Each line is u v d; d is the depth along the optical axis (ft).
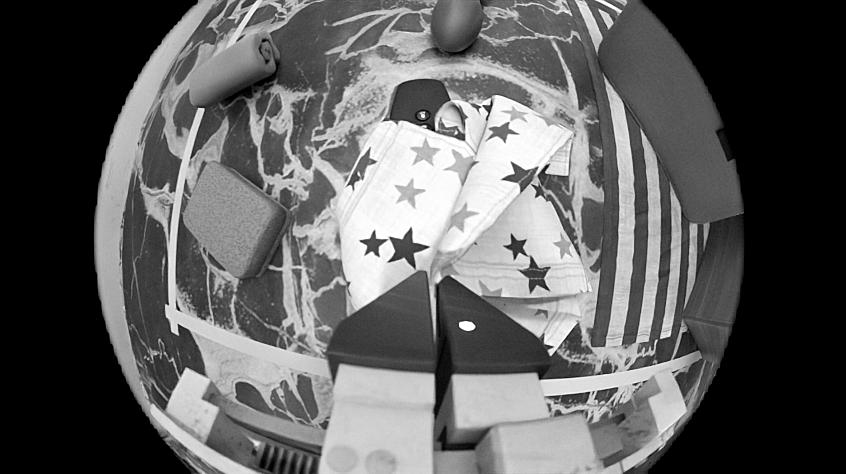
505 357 0.192
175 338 0.627
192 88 0.502
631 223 0.581
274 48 0.609
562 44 0.623
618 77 0.543
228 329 0.618
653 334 0.557
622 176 0.589
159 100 0.704
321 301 0.610
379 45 0.646
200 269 0.633
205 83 0.506
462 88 0.625
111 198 0.554
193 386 0.166
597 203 0.593
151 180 0.670
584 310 0.579
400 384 0.178
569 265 0.501
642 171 0.587
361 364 0.186
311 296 0.612
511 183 0.396
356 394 0.165
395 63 0.639
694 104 0.316
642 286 0.569
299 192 0.628
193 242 0.639
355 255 0.526
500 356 0.193
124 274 0.661
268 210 0.528
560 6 0.634
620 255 0.578
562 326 0.571
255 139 0.646
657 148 0.559
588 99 0.609
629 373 0.557
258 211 0.528
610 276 0.577
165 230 0.650
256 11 0.696
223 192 0.537
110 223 0.580
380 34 0.649
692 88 0.286
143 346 0.636
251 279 0.622
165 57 0.645
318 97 0.643
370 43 0.648
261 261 0.576
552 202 0.599
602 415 0.553
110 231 0.587
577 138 0.605
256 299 0.618
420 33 0.643
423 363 0.183
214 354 0.616
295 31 0.668
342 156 0.628
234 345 0.614
